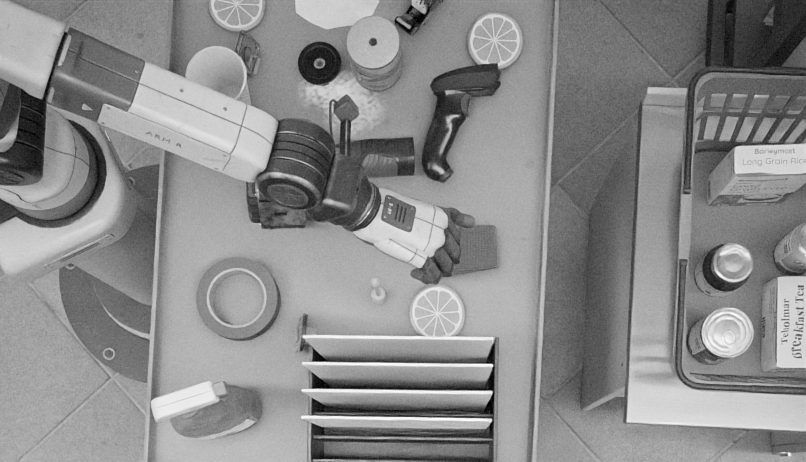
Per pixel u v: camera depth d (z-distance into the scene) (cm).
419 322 150.6
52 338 241.5
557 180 236.7
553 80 148.8
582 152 236.5
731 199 168.5
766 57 185.7
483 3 151.7
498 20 150.8
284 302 152.3
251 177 116.2
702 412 173.0
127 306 226.4
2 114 127.1
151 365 150.9
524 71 151.2
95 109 109.6
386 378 136.5
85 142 157.3
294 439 151.9
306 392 122.6
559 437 235.7
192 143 111.9
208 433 142.3
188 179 153.3
